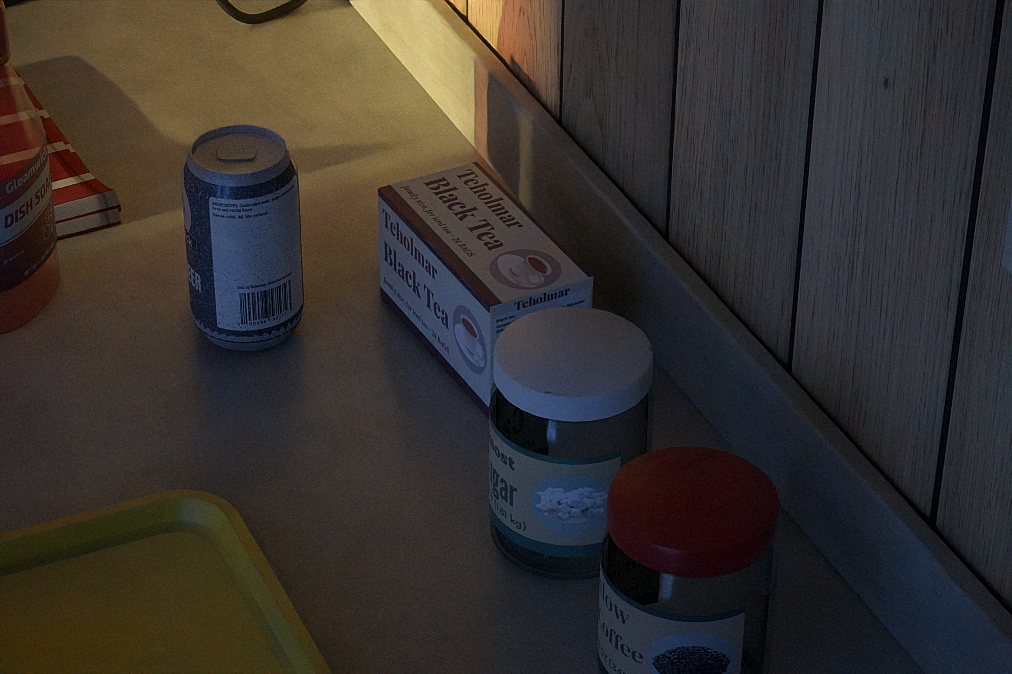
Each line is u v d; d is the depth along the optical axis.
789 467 1.380
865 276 1.287
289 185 1.465
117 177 1.675
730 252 1.423
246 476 1.421
